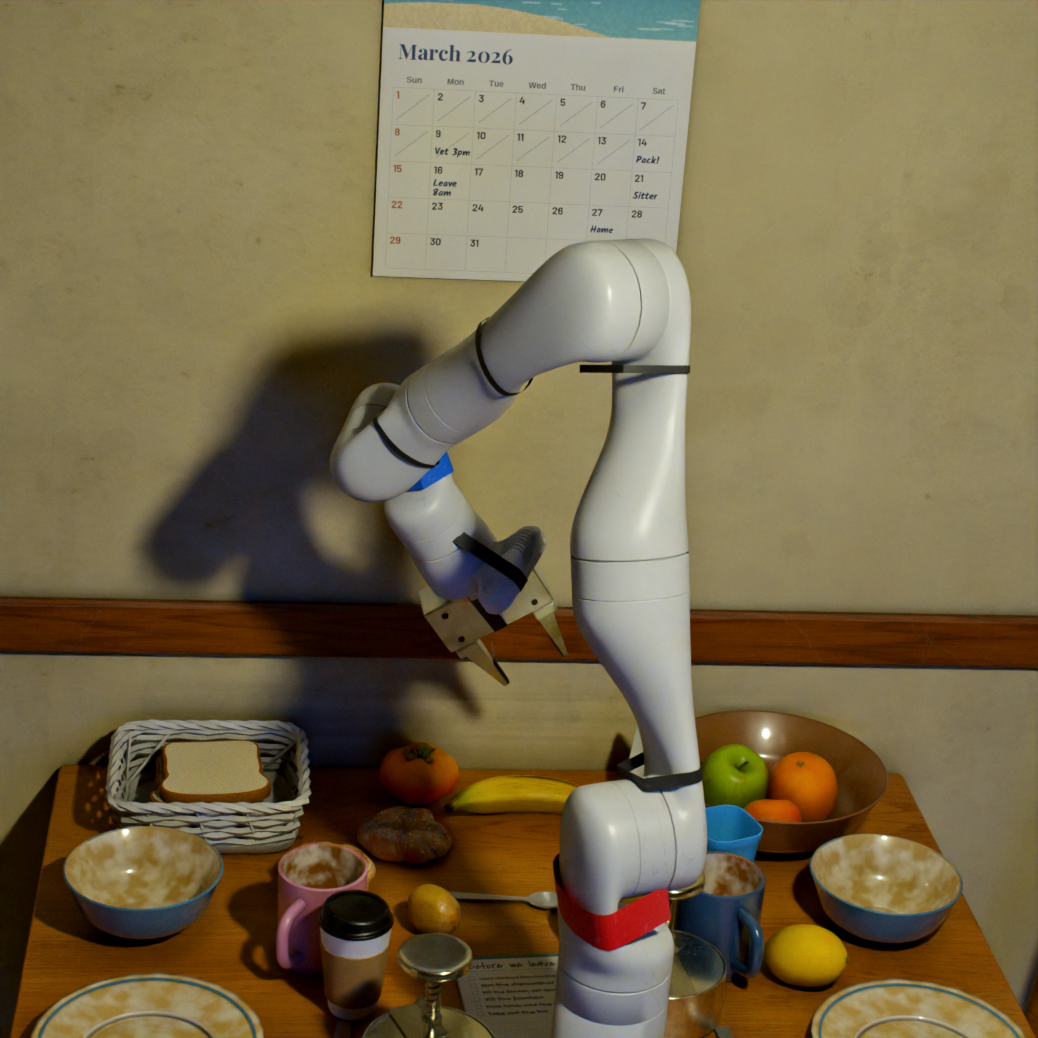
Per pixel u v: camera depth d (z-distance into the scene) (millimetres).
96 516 2290
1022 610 2438
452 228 2203
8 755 2386
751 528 2368
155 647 2336
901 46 2182
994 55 2195
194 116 2141
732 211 2230
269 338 2234
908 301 2286
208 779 2268
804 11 2159
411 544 1989
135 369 2233
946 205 2250
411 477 1903
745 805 2326
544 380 2280
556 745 2446
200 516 2301
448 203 2193
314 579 2341
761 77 2180
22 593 2315
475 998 2041
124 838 2158
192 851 2154
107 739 2390
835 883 2226
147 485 2282
